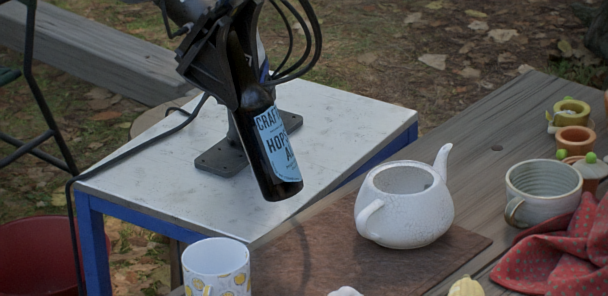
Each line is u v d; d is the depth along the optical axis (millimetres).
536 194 2023
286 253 1953
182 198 2174
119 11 4526
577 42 4216
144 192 2193
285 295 1872
